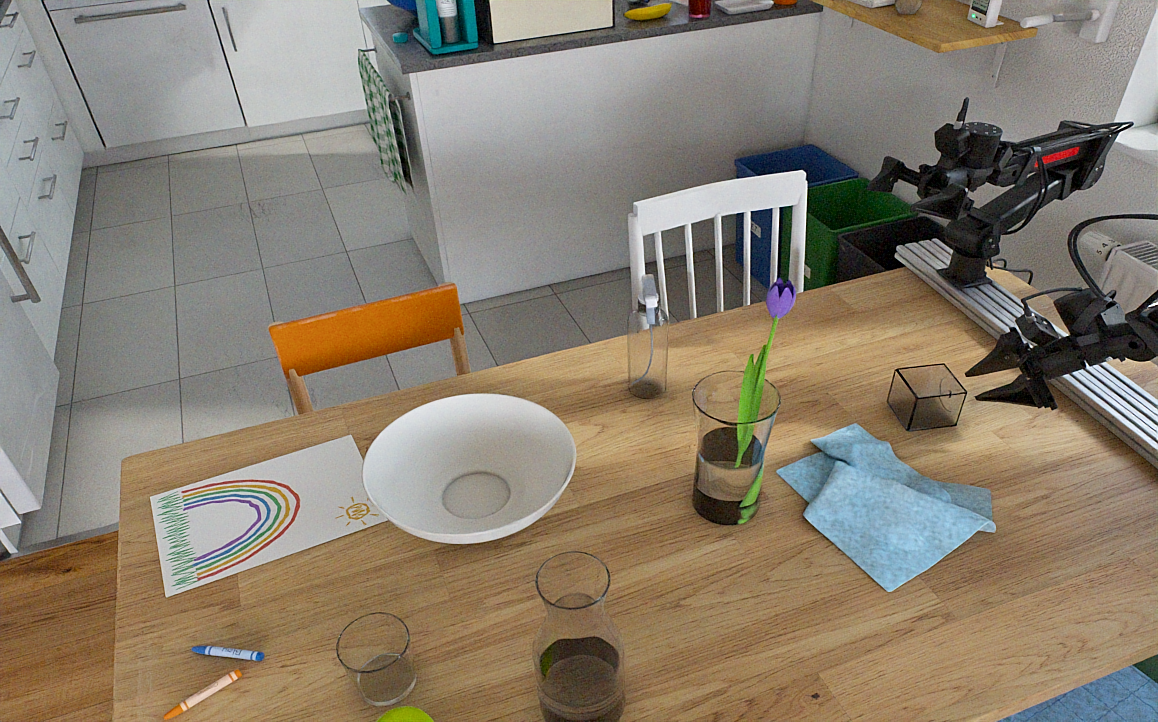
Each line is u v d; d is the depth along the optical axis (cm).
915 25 209.7
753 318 162.6
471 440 132.7
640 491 127.7
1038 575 113.4
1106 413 134.6
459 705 101.1
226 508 127.6
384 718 93.3
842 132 285.7
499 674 104.2
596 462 132.9
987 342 154.2
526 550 119.4
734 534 120.6
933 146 248.4
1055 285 221.5
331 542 121.7
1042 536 118.5
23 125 305.3
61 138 339.1
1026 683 101.1
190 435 247.6
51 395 240.1
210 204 366.1
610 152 282.1
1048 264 221.7
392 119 267.4
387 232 341.1
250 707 101.7
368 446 137.5
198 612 112.9
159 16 368.4
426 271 316.3
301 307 299.6
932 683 101.5
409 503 122.8
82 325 295.0
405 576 116.5
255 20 381.9
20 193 278.6
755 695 100.9
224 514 126.6
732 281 304.1
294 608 112.9
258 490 130.3
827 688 101.4
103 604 200.8
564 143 274.2
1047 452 131.5
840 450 129.8
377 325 163.0
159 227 350.8
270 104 405.7
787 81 289.7
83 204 370.1
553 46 252.6
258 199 368.4
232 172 391.4
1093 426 135.8
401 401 146.2
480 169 269.3
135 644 109.2
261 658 106.5
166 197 372.9
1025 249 227.4
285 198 368.4
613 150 282.0
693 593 112.8
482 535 110.9
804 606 110.6
